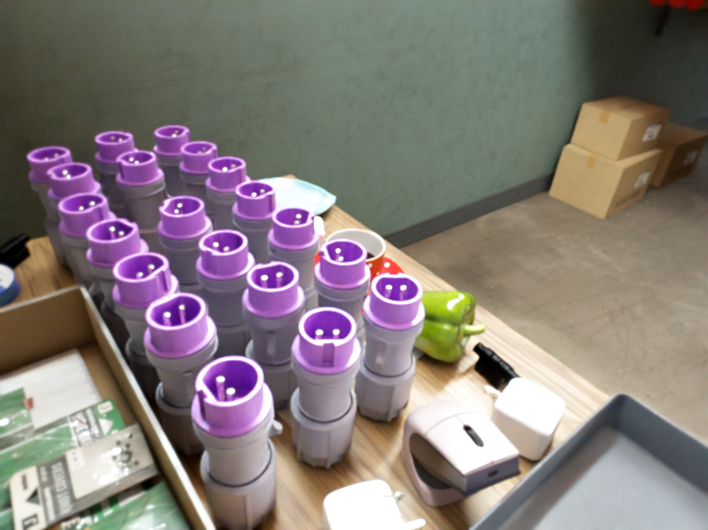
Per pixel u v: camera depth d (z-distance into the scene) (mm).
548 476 484
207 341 421
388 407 508
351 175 1961
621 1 2530
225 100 1497
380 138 1962
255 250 620
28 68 1169
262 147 1652
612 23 2576
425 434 441
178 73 1377
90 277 578
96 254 500
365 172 2001
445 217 2485
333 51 1644
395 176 2122
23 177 1269
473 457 407
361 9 1633
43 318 546
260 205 586
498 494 475
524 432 490
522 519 454
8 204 1278
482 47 2070
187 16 1323
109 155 691
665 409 1675
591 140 2714
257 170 1683
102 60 1252
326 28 1588
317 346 392
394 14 1722
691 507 474
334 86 1712
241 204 589
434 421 446
